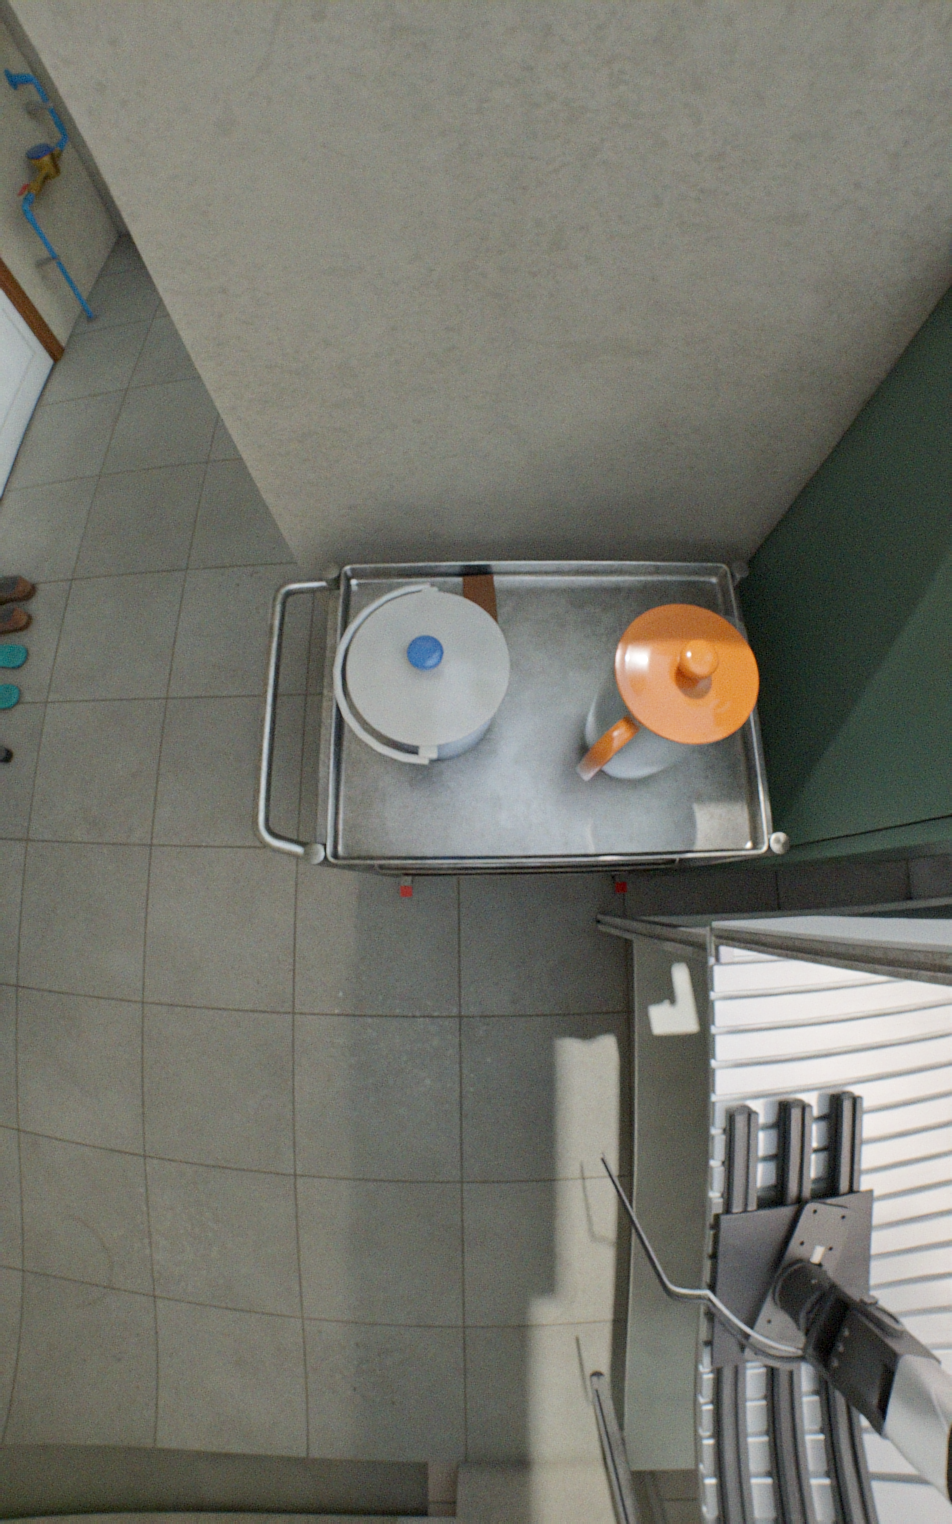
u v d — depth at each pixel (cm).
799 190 31.2
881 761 52.5
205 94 25.7
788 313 41.6
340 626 73.3
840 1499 47.1
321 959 138.2
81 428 182.9
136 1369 109.4
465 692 57.6
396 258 38.6
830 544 59.7
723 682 49.2
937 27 23.0
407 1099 129.6
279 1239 120.2
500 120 28.5
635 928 106.4
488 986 136.3
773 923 58.3
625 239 36.8
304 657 158.2
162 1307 114.0
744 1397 48.5
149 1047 132.4
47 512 173.7
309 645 159.0
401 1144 126.8
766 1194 57.6
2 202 148.5
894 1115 59.2
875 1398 37.4
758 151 29.0
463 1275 117.9
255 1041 133.1
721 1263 52.6
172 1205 121.8
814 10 22.5
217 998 135.8
